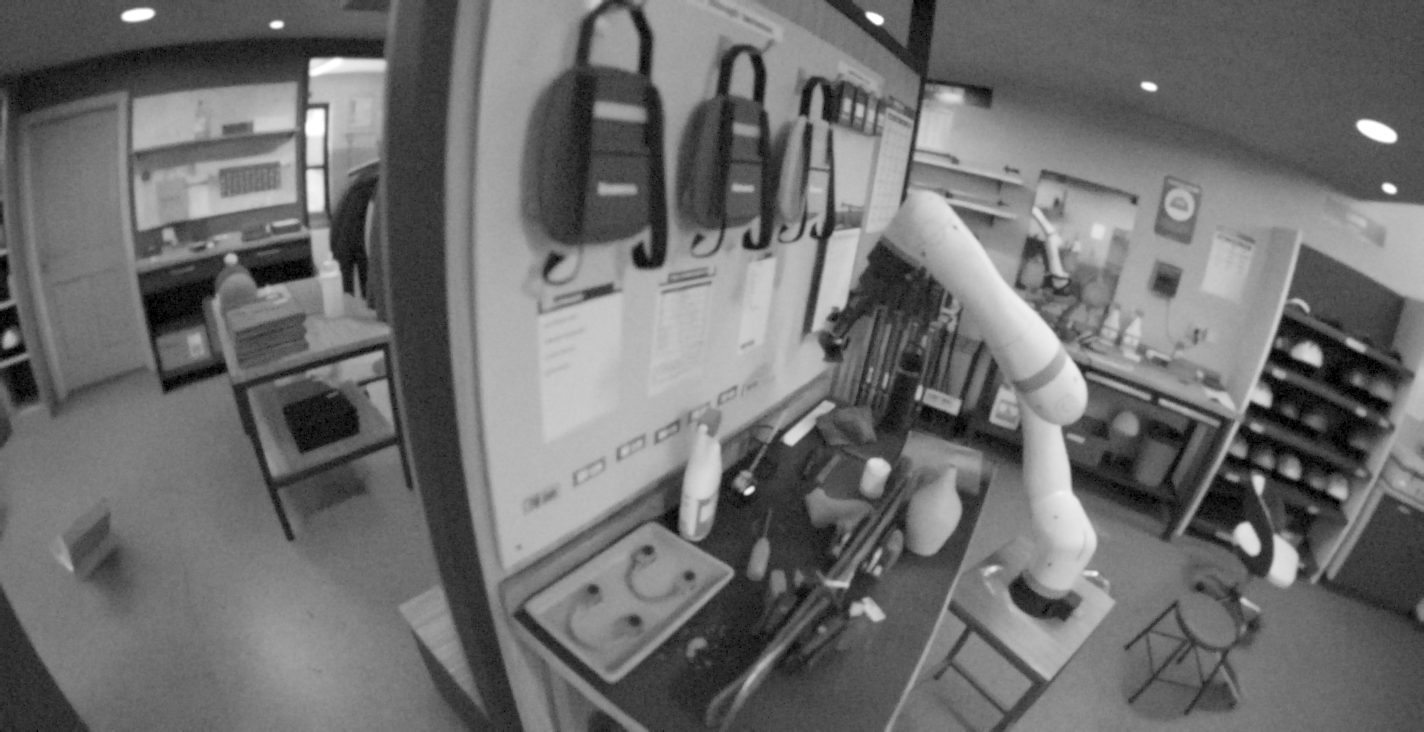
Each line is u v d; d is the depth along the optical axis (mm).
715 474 930
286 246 2832
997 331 873
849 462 1283
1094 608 1031
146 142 1993
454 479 602
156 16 1286
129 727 608
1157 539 2304
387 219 504
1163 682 1394
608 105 534
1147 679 1429
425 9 387
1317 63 722
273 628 1269
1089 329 2840
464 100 473
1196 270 2350
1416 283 1235
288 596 1419
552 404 691
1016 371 883
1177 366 2521
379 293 1912
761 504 1093
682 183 767
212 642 1092
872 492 1139
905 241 898
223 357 2648
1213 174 2143
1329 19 505
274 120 2682
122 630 892
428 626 1084
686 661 705
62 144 1426
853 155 1251
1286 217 1882
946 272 864
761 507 1083
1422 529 1029
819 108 1035
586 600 764
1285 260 1765
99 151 1731
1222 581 1903
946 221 835
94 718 523
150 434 1890
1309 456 1961
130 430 1842
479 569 676
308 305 1996
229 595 1301
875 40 1222
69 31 840
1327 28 542
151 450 1788
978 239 3166
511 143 514
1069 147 2665
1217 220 2195
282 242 2798
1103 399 2881
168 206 2261
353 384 2331
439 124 451
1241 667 1336
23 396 1405
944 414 3407
